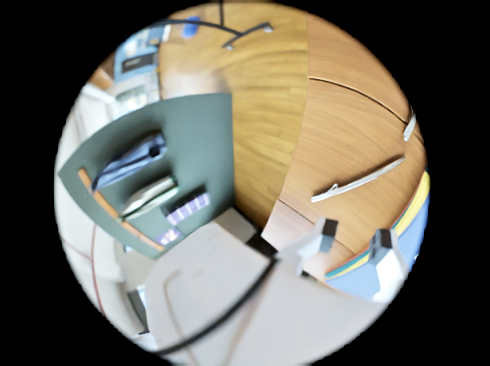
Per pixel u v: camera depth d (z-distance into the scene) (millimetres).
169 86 1987
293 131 713
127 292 532
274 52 357
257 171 1266
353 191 81
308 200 140
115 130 345
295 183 145
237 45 429
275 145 908
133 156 475
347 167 79
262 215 1661
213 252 51
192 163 1066
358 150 61
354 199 83
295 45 225
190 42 546
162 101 516
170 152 824
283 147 858
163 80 2175
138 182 697
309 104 77
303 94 484
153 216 967
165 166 852
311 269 201
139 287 759
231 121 1112
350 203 88
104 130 262
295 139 737
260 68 532
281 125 758
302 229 174
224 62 656
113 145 383
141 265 1089
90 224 587
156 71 2019
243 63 571
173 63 1184
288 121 695
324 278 171
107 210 472
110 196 489
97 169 318
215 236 63
